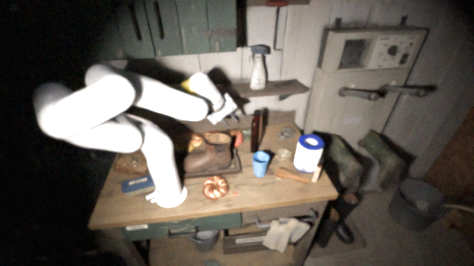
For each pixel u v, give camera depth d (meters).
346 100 1.152
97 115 0.470
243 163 1.042
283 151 1.067
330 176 1.694
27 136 1.131
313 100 1.197
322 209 1.000
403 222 1.636
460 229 1.592
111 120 0.613
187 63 1.034
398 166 1.082
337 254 1.534
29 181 1.315
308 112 1.274
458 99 1.389
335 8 0.968
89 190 1.431
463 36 1.119
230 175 0.985
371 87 1.122
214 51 0.795
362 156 1.442
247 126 1.274
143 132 0.720
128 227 0.857
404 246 1.558
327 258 1.515
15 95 0.975
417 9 1.010
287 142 1.156
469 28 1.092
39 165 1.252
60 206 1.284
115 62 0.987
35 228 1.127
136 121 0.747
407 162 1.721
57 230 1.201
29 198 1.393
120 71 0.539
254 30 0.982
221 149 0.936
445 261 1.457
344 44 0.966
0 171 1.099
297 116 1.304
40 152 1.201
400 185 1.731
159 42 0.751
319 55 1.081
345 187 1.121
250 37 0.999
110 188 0.941
